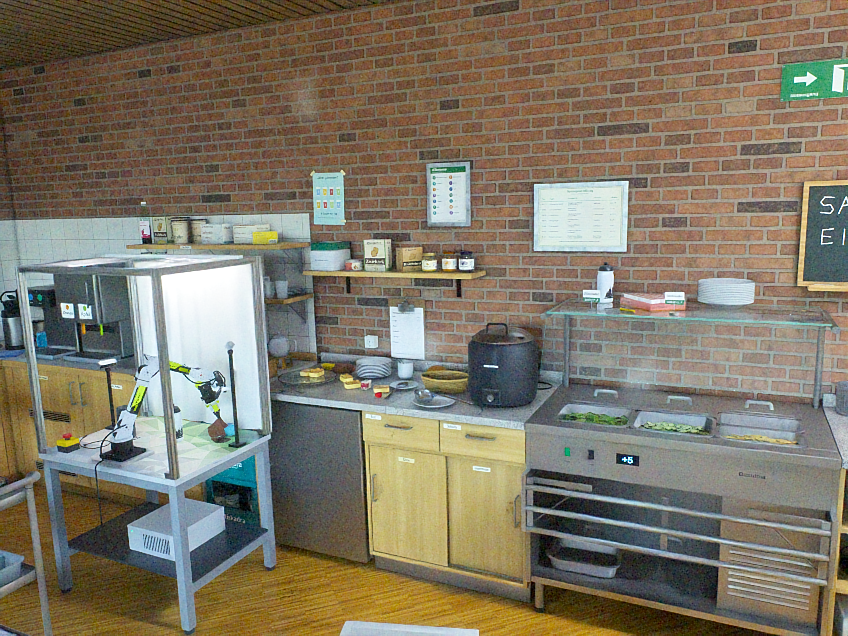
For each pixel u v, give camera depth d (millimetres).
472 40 3416
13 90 4915
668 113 3085
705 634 2861
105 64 4498
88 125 4657
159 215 4515
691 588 2886
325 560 3545
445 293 3712
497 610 3070
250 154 4113
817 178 2880
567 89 3257
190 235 4415
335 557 3573
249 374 3394
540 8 3252
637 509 3427
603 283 3148
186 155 4332
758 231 3009
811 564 2482
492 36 3369
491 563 3148
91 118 4629
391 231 3794
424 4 3492
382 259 3645
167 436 2788
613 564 3091
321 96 3838
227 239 4103
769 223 2984
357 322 3985
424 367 3816
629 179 3204
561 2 3204
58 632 2996
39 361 4353
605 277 3140
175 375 3600
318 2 3561
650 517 3406
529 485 2847
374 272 3619
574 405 3112
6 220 5084
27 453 4541
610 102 3184
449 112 3532
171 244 4189
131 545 3236
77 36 4127
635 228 3233
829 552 2410
